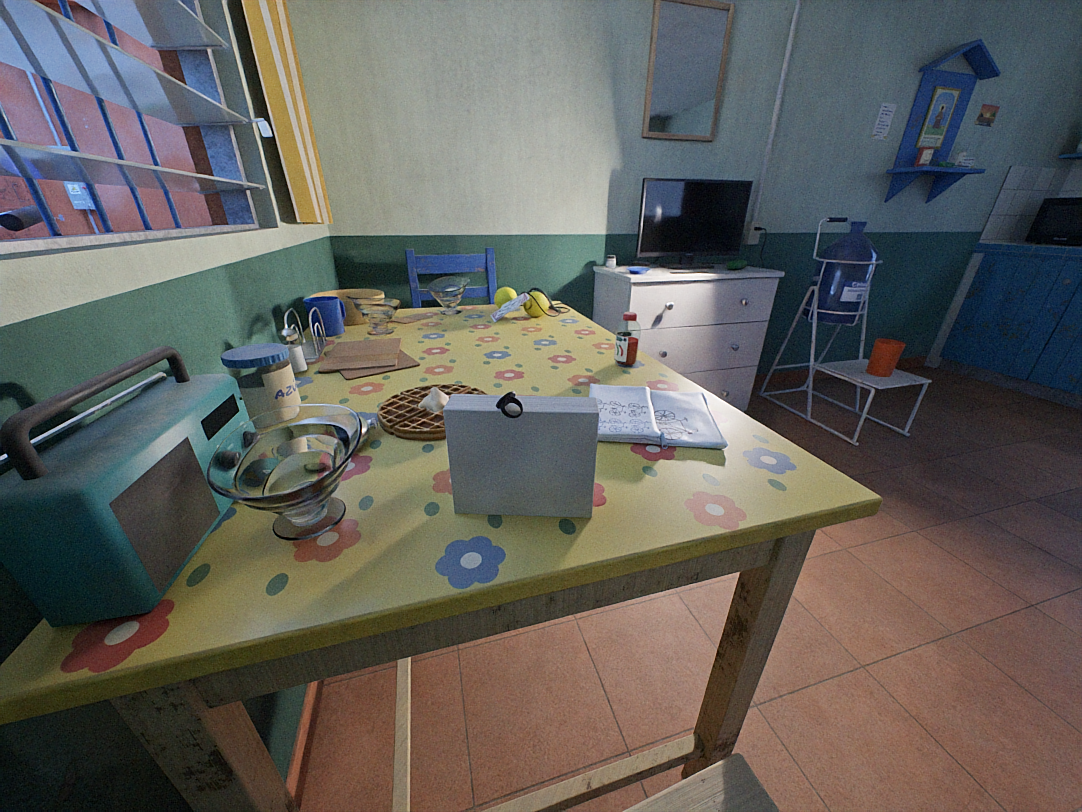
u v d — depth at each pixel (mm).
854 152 2242
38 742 339
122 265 502
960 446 2053
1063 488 1741
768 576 541
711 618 1169
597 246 2062
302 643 319
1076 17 2278
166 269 588
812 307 2218
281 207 1139
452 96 1645
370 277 1834
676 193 1887
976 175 2539
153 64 4331
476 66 1627
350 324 1155
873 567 1343
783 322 2596
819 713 948
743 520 431
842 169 2265
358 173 1664
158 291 564
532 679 1013
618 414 626
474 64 1622
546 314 1246
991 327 2756
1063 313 2442
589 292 2152
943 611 1195
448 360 892
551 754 873
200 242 690
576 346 992
